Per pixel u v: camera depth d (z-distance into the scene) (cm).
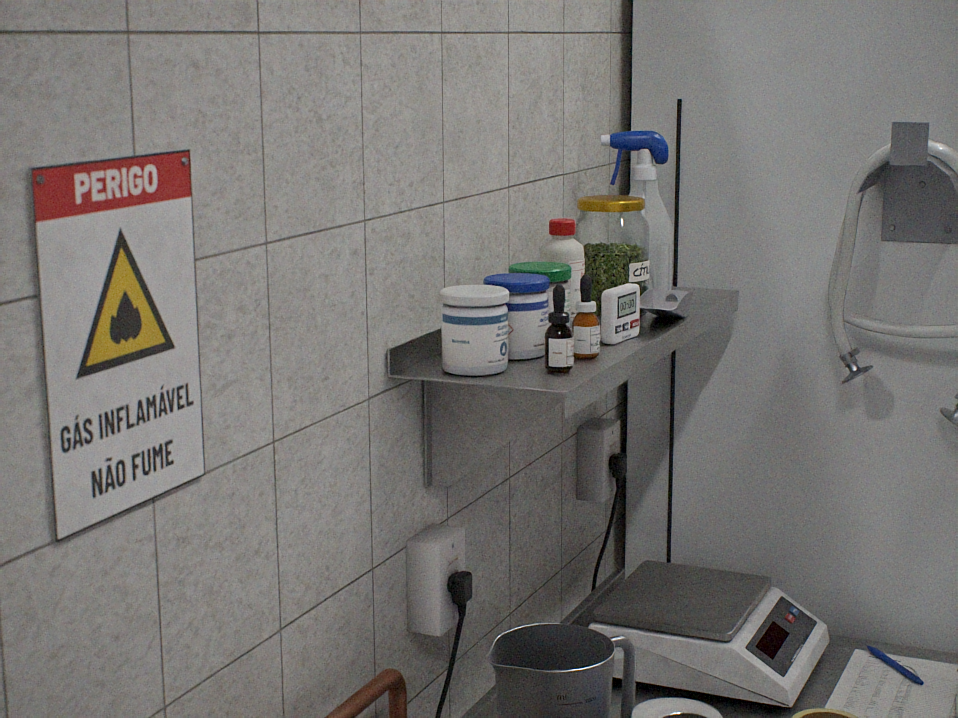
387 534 176.2
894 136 207.6
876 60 220.7
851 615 238.5
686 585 228.2
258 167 144.9
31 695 120.7
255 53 142.8
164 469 134.1
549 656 188.7
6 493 116.2
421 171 176.7
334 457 163.1
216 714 145.8
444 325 171.3
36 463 119.1
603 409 243.1
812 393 234.2
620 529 256.1
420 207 177.2
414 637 185.1
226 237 140.8
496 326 170.3
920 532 231.5
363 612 172.2
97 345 124.2
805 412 235.2
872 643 232.5
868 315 228.3
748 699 209.6
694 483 245.1
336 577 165.6
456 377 170.6
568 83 217.6
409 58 171.7
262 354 148.2
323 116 155.3
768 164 230.1
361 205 164.1
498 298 169.7
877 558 235.0
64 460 121.5
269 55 145.1
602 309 187.0
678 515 247.3
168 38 130.3
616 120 237.8
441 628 181.3
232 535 145.8
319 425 159.6
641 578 231.3
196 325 136.9
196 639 141.6
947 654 228.2
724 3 228.2
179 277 133.9
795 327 233.3
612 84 234.7
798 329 233.2
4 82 112.4
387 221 170.0
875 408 230.6
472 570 199.8
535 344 179.3
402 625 181.7
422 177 177.1
